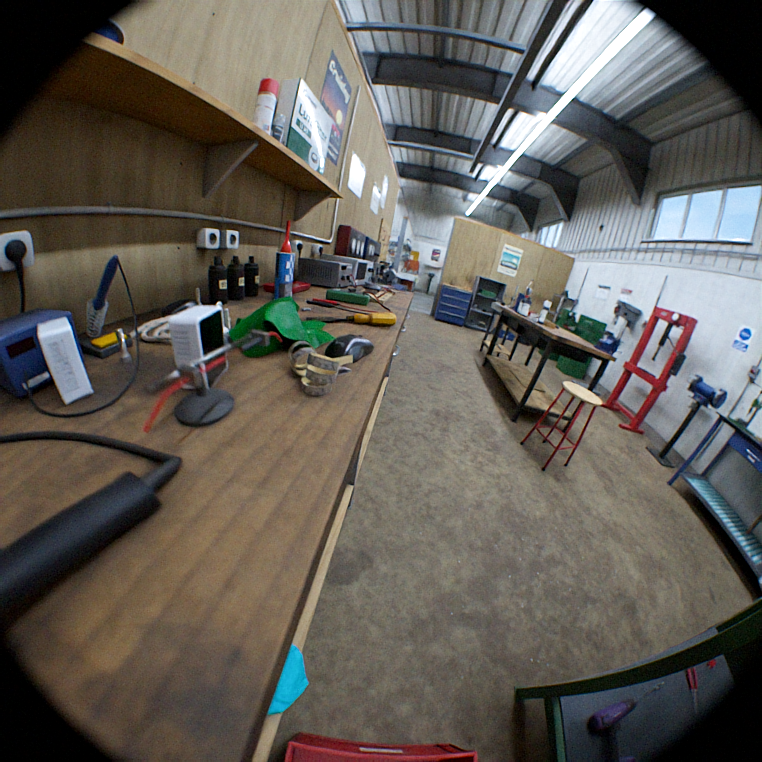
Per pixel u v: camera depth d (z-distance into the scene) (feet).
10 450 0.308
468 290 17.040
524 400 6.600
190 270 1.988
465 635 2.148
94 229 0.924
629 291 9.925
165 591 0.296
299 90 1.736
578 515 4.007
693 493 4.759
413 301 26.190
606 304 11.878
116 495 0.335
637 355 8.390
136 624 0.221
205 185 1.684
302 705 1.294
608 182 10.853
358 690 1.526
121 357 0.889
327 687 1.505
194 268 2.030
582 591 2.587
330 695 1.438
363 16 4.443
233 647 0.263
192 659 0.219
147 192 1.197
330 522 0.598
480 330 18.618
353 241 5.883
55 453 0.401
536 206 22.348
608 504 4.313
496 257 16.789
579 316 14.629
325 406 0.968
